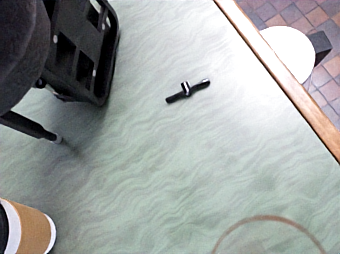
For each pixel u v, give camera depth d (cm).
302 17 128.6
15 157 42.9
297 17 129.0
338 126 117.7
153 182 38.4
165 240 36.7
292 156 35.7
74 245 38.8
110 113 41.3
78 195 40.0
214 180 36.9
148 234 37.3
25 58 11.4
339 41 123.7
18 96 12.1
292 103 37.0
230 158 37.0
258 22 132.0
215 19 40.9
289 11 130.2
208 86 39.3
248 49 39.2
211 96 39.0
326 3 127.7
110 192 39.2
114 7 44.4
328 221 33.6
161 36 42.0
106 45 42.7
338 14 125.8
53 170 41.4
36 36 11.8
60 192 40.6
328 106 119.8
